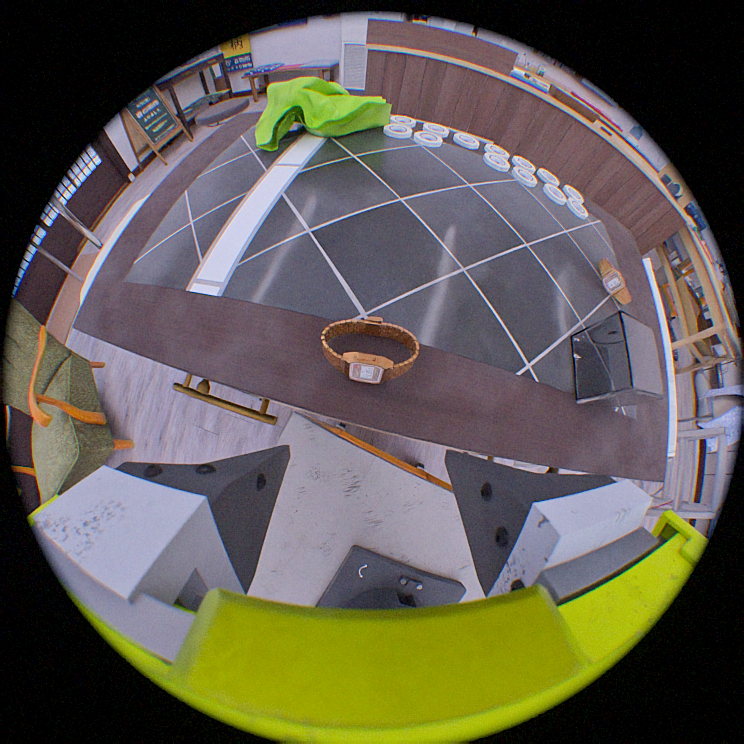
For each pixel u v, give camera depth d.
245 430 0.997
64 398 0.567
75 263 1.082
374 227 0.242
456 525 0.242
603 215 0.316
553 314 0.240
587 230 0.289
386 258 0.235
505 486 0.057
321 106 0.251
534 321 0.235
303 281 0.223
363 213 0.246
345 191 0.252
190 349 0.203
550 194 0.288
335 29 0.875
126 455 0.904
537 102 0.563
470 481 0.078
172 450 0.944
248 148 0.269
